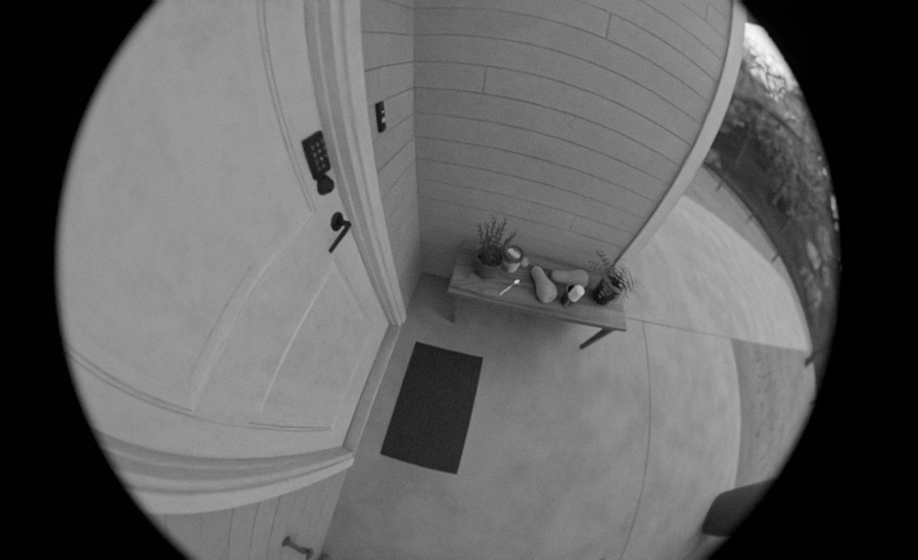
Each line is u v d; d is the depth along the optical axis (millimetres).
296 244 511
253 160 316
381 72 510
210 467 164
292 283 522
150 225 133
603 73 495
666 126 516
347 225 647
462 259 1241
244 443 315
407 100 735
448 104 774
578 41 440
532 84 627
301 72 323
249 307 381
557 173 878
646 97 480
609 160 742
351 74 384
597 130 671
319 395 718
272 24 180
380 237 831
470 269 1202
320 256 627
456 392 1203
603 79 512
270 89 278
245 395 355
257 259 399
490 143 866
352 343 965
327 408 783
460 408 1143
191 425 176
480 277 1173
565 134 735
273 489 295
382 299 1152
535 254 1289
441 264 1602
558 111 675
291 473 409
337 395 868
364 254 868
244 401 349
